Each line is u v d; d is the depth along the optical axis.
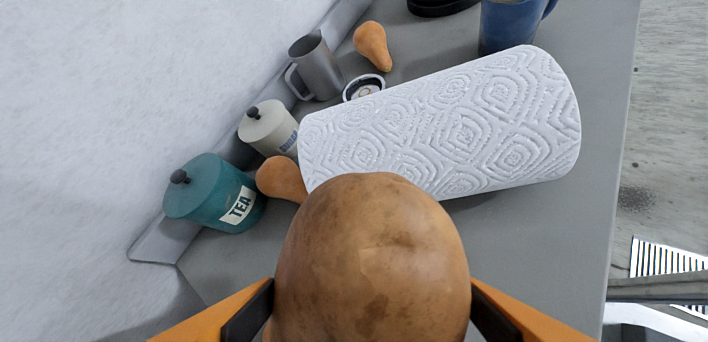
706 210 0.805
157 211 0.358
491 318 0.064
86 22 0.252
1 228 0.244
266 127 0.353
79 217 0.289
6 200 0.241
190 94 0.351
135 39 0.286
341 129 0.216
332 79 0.430
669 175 0.889
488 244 0.240
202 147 0.386
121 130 0.299
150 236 0.341
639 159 0.948
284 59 0.469
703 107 0.962
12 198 0.244
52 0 0.231
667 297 0.439
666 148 0.935
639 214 0.862
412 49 0.451
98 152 0.287
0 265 0.250
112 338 0.356
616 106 0.265
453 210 0.270
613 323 0.655
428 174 0.197
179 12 0.314
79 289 0.308
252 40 0.405
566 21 0.353
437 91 0.198
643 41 1.201
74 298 0.307
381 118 0.205
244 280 0.320
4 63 0.219
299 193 0.319
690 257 0.762
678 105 0.998
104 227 0.312
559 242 0.221
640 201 0.880
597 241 0.211
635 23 0.311
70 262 0.294
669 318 0.631
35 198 0.257
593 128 0.262
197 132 0.374
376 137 0.202
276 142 0.367
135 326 0.378
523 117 0.171
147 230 0.345
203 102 0.369
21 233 0.255
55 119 0.253
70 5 0.240
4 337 0.266
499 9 0.293
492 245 0.239
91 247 0.307
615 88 0.276
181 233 0.376
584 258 0.209
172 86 0.330
